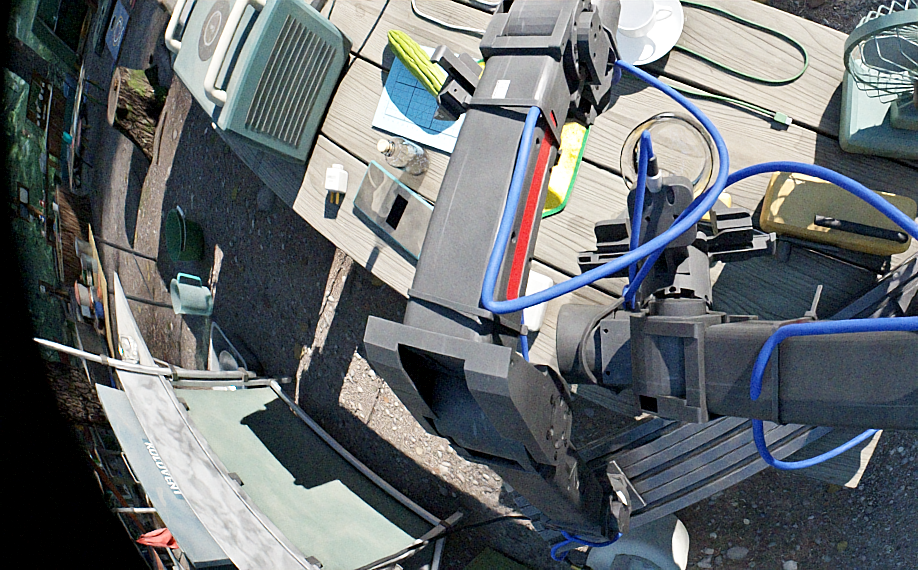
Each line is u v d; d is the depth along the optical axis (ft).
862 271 2.117
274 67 1.777
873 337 0.768
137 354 1.593
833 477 1.881
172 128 4.960
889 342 0.749
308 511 2.252
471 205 0.880
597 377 1.178
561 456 0.892
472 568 3.195
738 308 2.080
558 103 1.123
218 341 3.858
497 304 0.751
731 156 2.237
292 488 2.373
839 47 2.360
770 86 2.313
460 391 0.833
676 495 1.769
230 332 4.060
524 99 0.992
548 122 1.036
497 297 0.800
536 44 1.100
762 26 2.372
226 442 2.059
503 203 0.886
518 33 1.154
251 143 1.725
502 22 1.140
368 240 2.121
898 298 1.939
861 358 0.768
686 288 1.345
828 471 1.893
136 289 4.057
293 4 1.791
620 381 1.135
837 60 2.345
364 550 2.326
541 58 1.096
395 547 2.680
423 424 0.811
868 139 2.090
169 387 1.700
